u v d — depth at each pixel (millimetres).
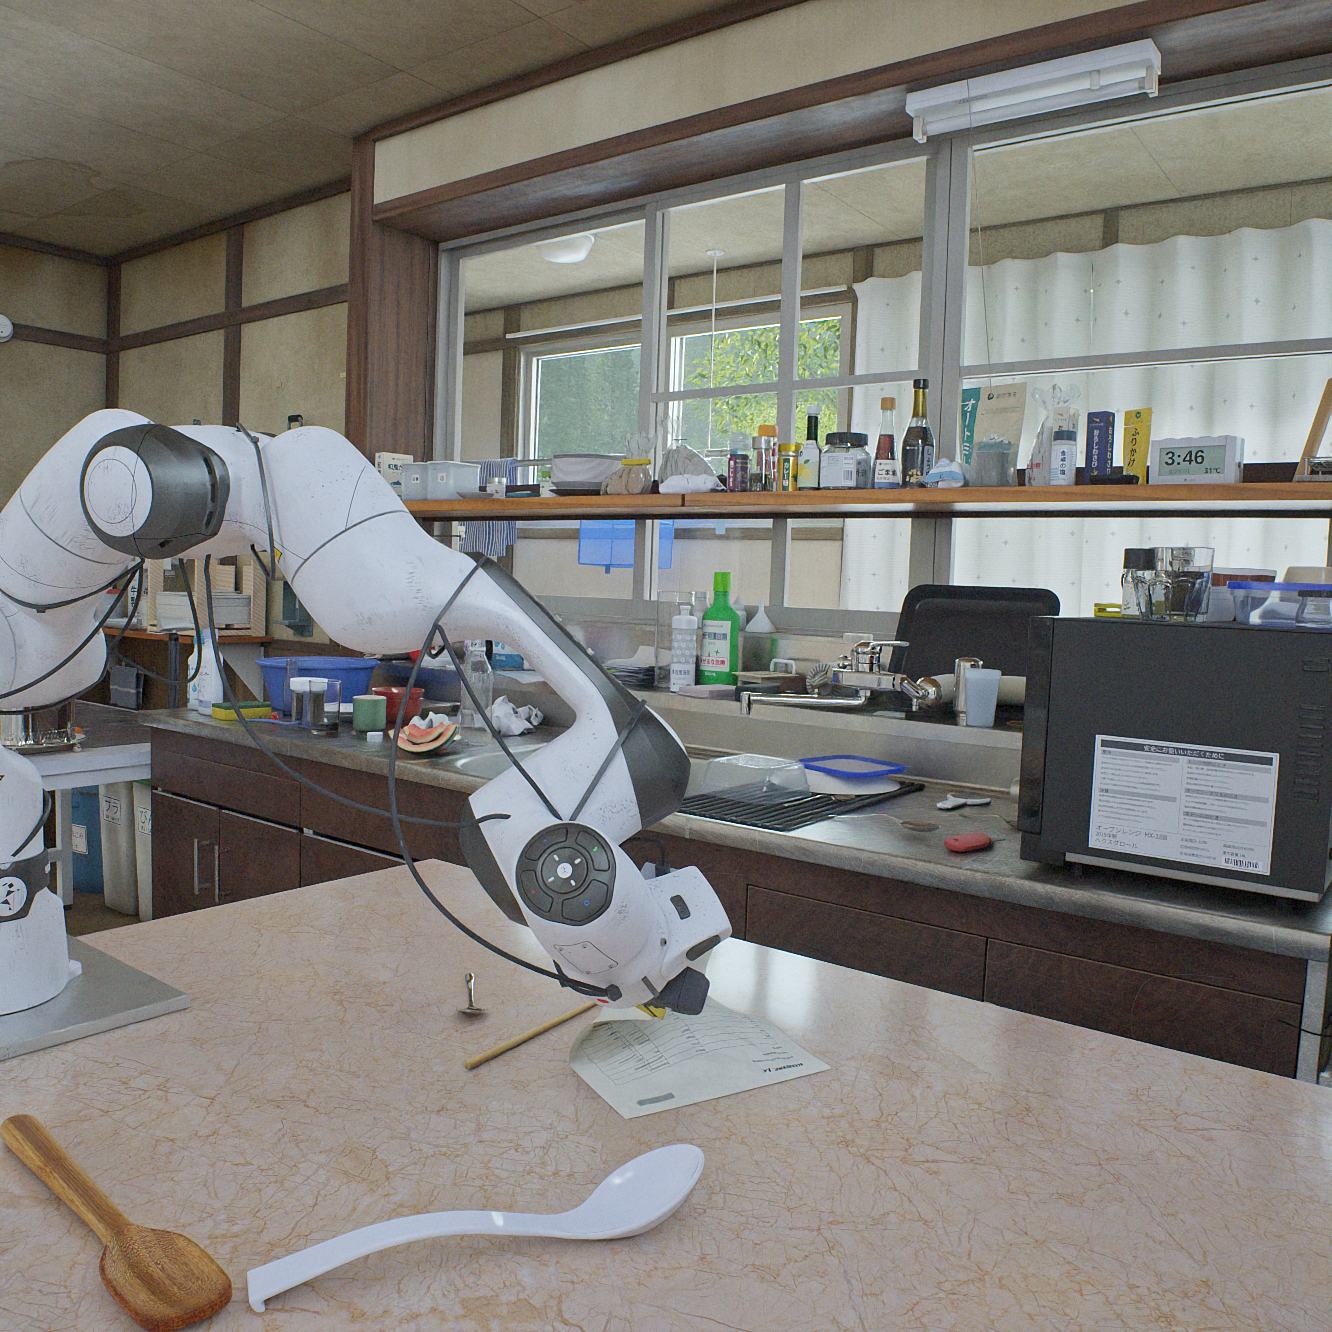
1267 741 1279
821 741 2225
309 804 2322
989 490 2091
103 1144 816
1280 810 1272
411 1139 851
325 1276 674
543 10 2436
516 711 2734
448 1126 875
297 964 1225
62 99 2939
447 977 1206
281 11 2457
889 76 2182
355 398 3219
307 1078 947
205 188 3653
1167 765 1347
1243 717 1294
